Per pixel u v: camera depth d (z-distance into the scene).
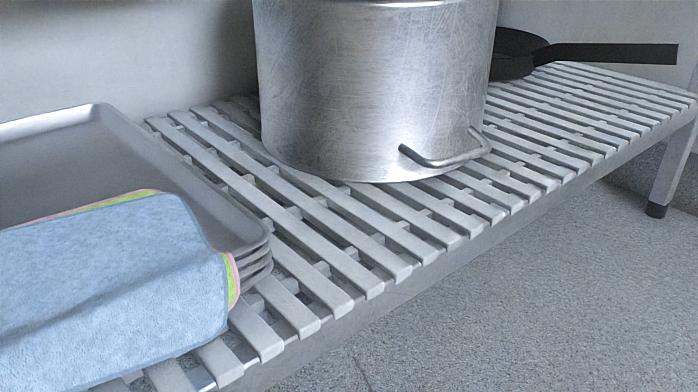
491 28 0.581
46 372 0.309
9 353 0.302
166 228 0.446
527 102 0.821
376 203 0.561
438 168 0.550
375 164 0.582
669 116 0.792
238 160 0.640
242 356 0.382
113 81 0.718
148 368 0.364
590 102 0.823
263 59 0.601
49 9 0.635
